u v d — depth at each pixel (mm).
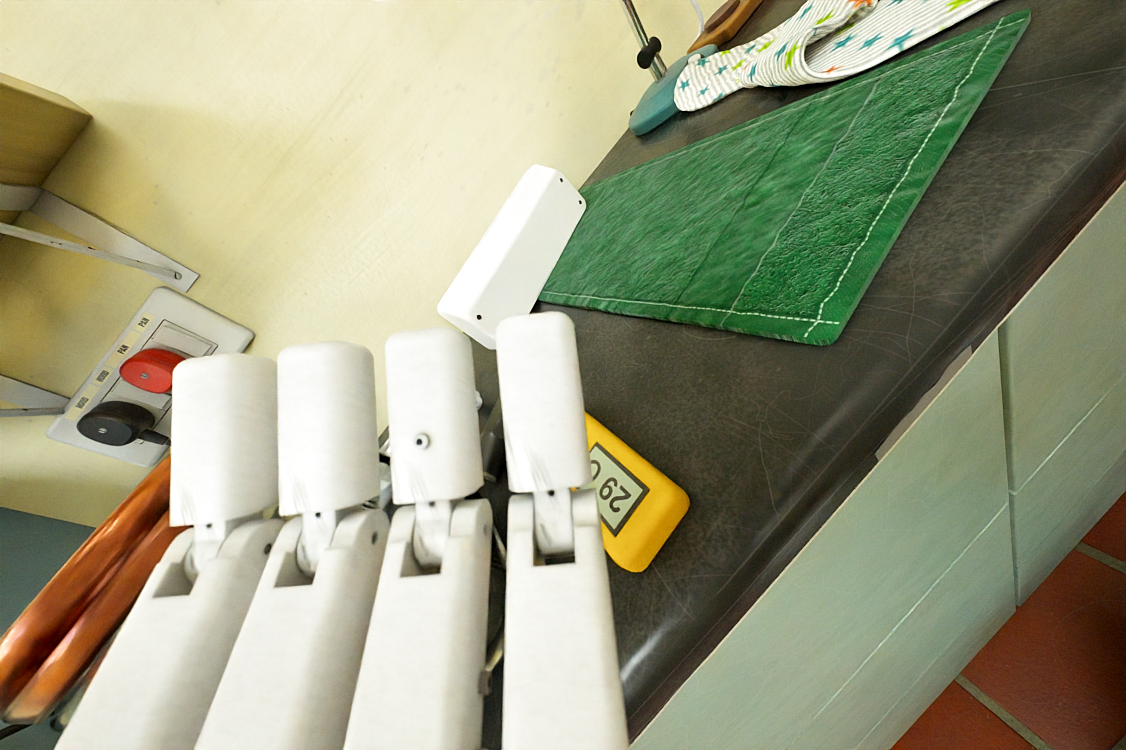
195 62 308
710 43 395
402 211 405
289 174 357
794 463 116
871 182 150
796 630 177
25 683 85
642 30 359
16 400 338
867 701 310
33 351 333
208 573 55
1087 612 482
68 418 352
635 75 448
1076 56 124
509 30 384
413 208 408
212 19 304
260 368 65
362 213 391
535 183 358
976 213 118
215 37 308
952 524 216
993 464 205
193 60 308
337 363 60
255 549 60
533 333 57
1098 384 230
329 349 60
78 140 299
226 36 310
